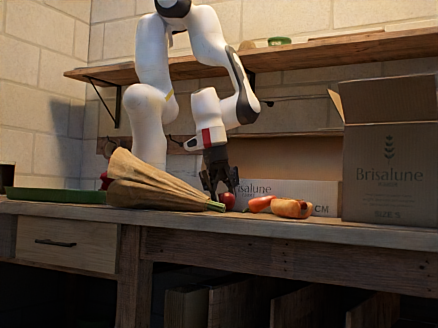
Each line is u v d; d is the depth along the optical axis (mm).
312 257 1123
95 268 1430
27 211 1566
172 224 1281
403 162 1118
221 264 1239
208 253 1261
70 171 2493
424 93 1067
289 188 1499
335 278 1093
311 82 1956
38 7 2317
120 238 1404
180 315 1339
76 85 2523
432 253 997
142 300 1386
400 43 1601
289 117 1991
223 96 2155
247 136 1756
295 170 1670
